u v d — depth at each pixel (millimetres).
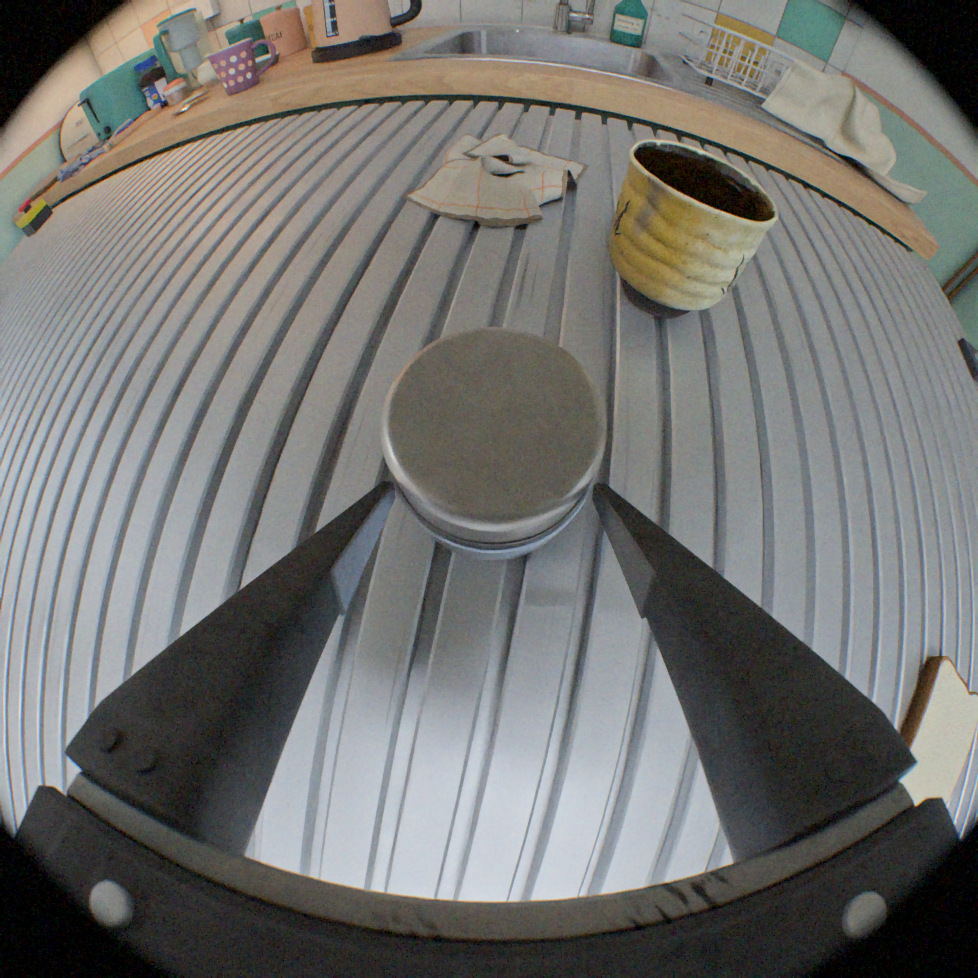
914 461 185
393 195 261
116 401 199
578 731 140
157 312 225
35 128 333
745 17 351
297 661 65
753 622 63
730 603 69
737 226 128
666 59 482
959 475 182
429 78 353
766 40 382
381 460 181
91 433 189
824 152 329
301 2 448
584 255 233
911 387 210
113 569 163
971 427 200
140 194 325
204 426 189
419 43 430
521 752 138
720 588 75
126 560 160
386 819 134
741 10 338
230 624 62
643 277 179
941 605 150
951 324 258
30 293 275
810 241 275
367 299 218
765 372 204
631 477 179
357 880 111
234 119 391
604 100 348
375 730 140
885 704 130
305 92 365
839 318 229
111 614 149
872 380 209
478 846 121
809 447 187
